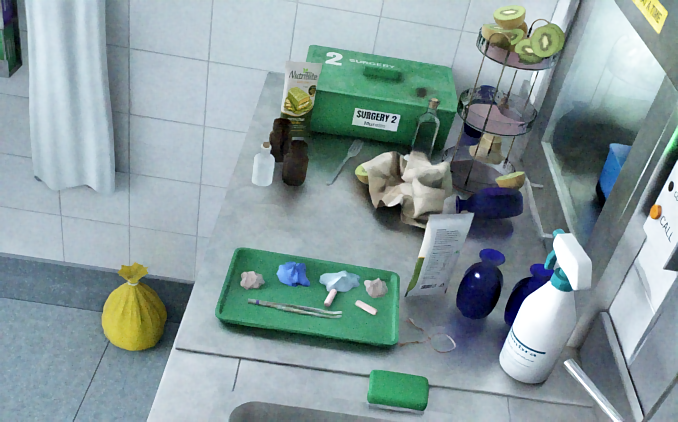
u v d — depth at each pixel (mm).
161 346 2267
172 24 1858
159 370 2190
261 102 1778
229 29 1859
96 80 1880
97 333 2268
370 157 1650
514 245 1462
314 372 1110
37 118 1961
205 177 2130
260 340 1146
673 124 999
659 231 1015
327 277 1273
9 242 2309
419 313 1255
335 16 1827
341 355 1147
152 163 2110
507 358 1160
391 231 1434
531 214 1565
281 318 1188
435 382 1125
